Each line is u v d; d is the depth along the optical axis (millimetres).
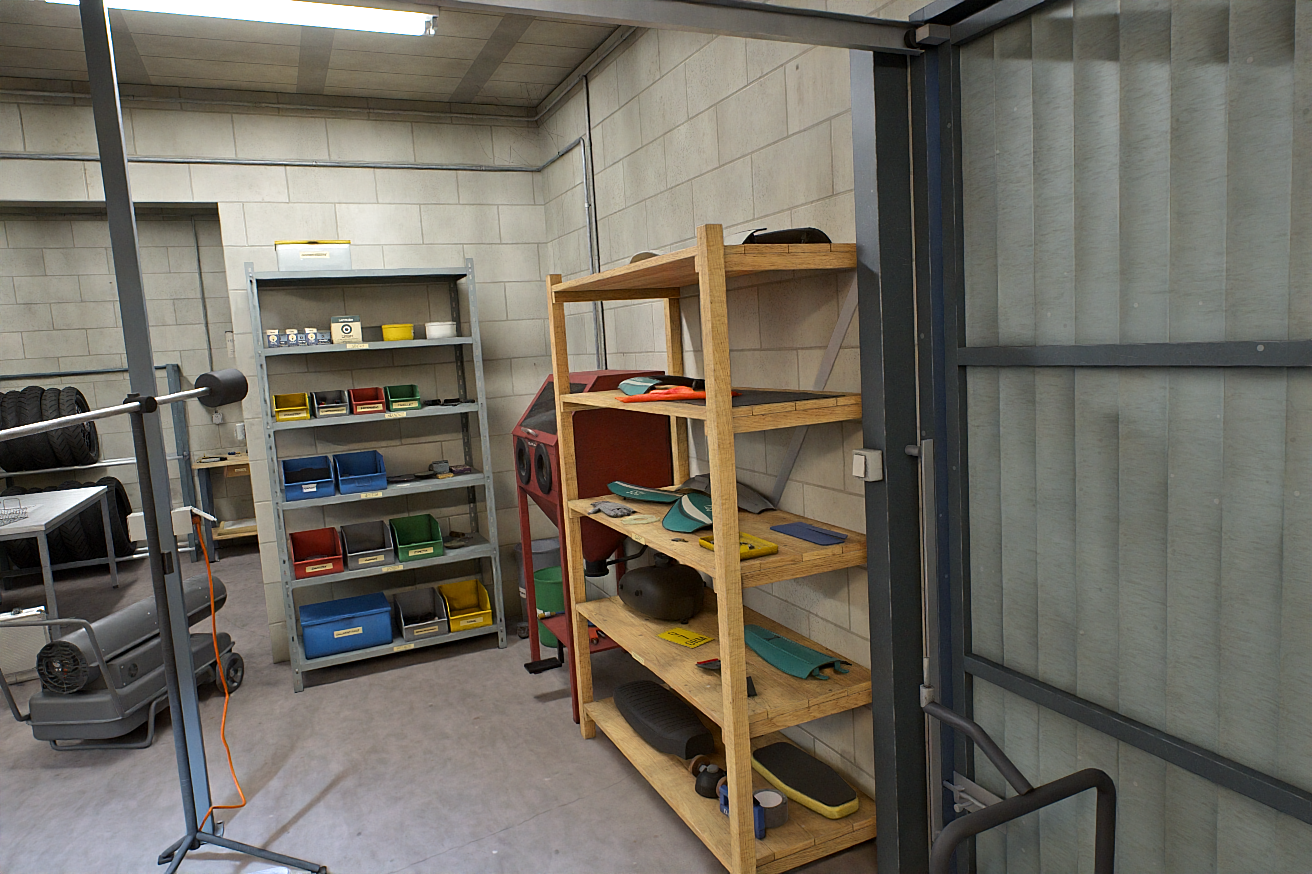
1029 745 1870
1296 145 1266
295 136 3906
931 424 1965
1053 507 1744
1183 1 1399
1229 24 1330
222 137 3782
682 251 1957
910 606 2043
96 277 6248
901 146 1923
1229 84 1340
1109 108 1538
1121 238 1537
